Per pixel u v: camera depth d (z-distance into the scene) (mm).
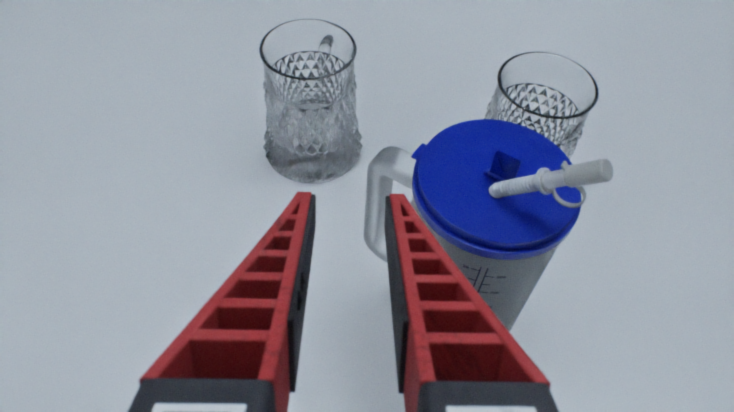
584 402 441
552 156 332
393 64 687
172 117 616
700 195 576
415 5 766
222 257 509
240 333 89
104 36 698
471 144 336
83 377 437
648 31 750
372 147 600
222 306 97
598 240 537
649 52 722
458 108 643
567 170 271
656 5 789
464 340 89
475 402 76
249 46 697
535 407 76
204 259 507
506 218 303
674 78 691
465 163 326
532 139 340
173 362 83
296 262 112
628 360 463
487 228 298
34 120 605
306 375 445
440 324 99
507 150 334
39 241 512
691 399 445
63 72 654
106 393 431
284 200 552
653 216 557
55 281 487
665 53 722
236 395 76
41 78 646
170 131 603
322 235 528
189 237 521
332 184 566
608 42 731
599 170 257
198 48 691
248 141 598
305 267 119
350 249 520
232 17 733
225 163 578
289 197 554
